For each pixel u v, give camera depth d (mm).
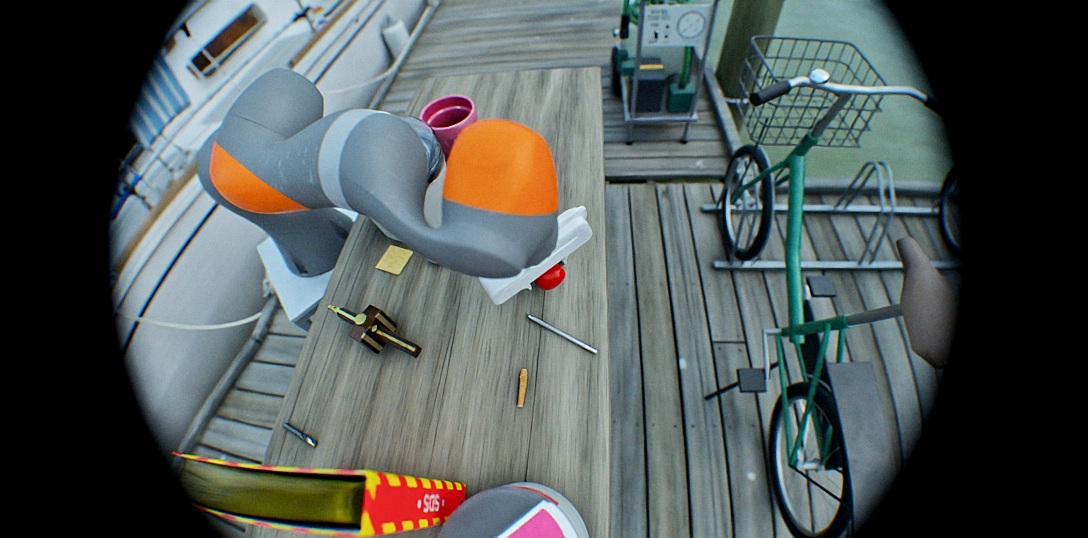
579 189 884
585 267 760
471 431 607
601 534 503
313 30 2438
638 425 1349
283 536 529
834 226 1723
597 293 724
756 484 1181
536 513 408
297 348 1686
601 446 572
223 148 463
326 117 446
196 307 1796
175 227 1625
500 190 360
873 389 804
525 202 369
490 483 559
